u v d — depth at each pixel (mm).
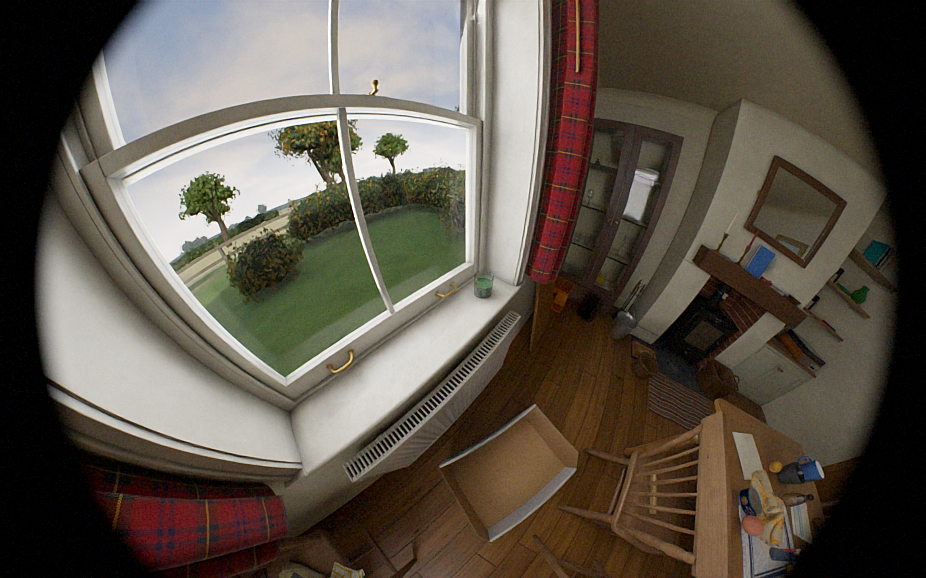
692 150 458
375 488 475
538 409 715
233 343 147
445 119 345
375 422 305
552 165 458
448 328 567
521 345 1365
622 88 549
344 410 310
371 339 467
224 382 109
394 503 425
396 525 321
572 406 892
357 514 276
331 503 278
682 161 575
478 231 684
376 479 514
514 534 300
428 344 513
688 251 679
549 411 893
